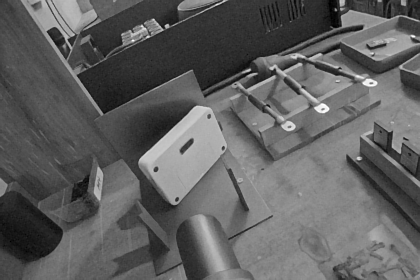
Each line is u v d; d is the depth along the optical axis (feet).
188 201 1.113
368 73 1.325
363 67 1.375
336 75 1.218
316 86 1.349
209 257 0.601
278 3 1.606
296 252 0.819
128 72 1.555
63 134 1.349
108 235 1.138
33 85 1.183
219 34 1.601
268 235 0.894
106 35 2.743
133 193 1.281
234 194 1.057
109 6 3.336
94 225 1.212
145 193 1.237
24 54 1.106
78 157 1.442
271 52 1.768
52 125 1.307
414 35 1.410
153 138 1.218
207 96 1.706
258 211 0.964
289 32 1.730
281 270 0.795
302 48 1.725
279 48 1.770
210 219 0.701
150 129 1.190
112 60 1.492
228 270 0.558
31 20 1.049
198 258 0.608
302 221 0.887
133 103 1.104
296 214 0.914
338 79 1.328
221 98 1.630
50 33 2.511
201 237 0.647
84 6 6.171
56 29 2.540
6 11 1.001
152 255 0.991
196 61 1.646
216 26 1.570
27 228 1.079
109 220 1.203
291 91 1.391
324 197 0.922
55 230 1.199
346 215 0.847
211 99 1.662
